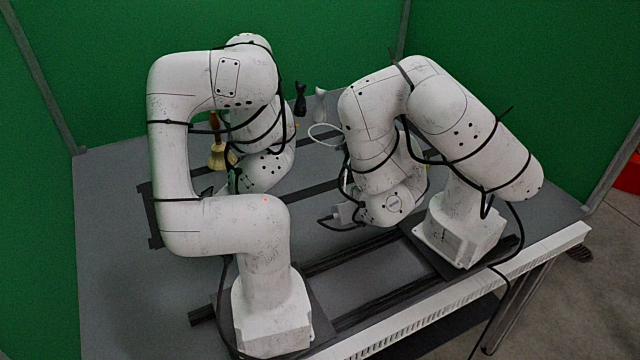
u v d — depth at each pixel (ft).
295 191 3.260
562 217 3.059
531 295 3.850
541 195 3.251
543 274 3.625
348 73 4.568
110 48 3.268
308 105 4.335
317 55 4.234
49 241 2.269
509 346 4.711
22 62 2.892
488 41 3.548
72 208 3.027
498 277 2.638
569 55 2.929
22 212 2.000
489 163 1.716
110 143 3.745
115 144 3.742
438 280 2.540
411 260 2.729
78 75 3.275
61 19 2.993
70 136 3.470
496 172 1.769
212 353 2.214
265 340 1.974
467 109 1.559
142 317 2.378
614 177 2.862
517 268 2.701
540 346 4.713
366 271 2.655
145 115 3.744
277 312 2.048
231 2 3.502
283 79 4.214
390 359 3.817
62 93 3.298
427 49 4.294
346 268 2.672
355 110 1.802
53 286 2.105
